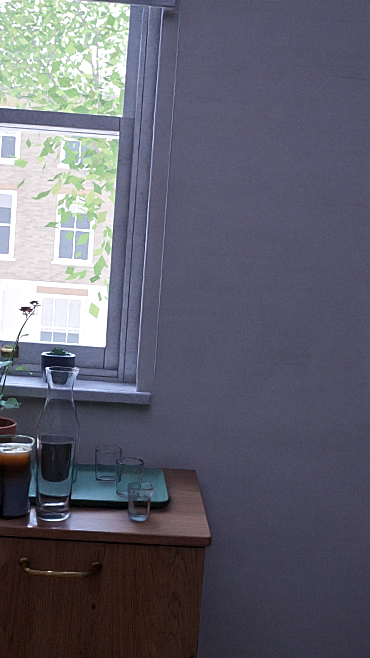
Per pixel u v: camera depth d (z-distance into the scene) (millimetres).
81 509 1258
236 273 1587
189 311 1587
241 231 1580
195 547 1172
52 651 1171
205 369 1599
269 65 1556
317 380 1616
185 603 1178
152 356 1591
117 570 1167
